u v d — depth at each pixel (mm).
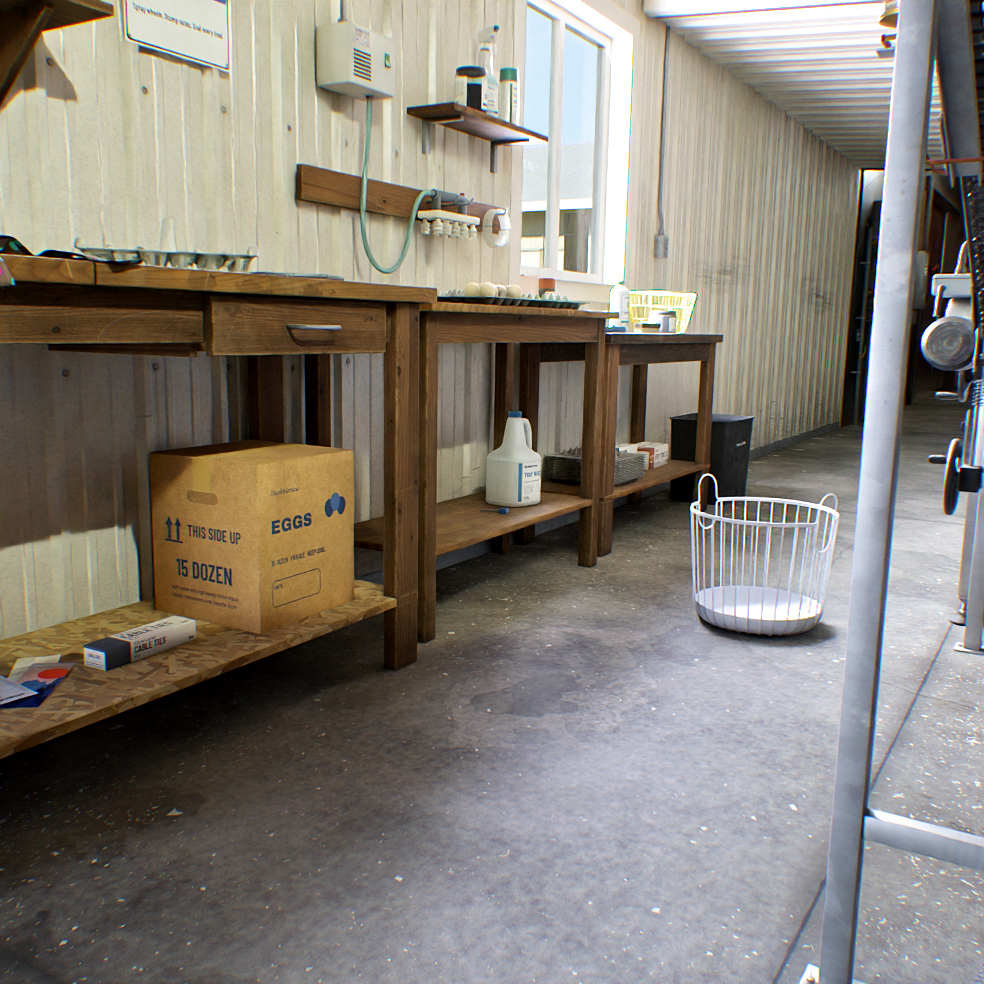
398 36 2865
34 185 1938
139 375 2194
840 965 1192
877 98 5630
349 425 2858
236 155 2379
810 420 7678
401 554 2292
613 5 3976
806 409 7470
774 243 6315
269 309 1845
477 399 3444
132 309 1605
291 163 2546
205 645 1936
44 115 1928
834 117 6261
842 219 7887
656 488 4945
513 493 3139
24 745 1497
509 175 3436
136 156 2118
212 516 2036
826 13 4109
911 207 1039
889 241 1055
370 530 2759
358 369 2861
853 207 8162
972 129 1382
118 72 2081
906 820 1148
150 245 2196
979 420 2696
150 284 1581
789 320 6782
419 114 2895
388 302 2183
